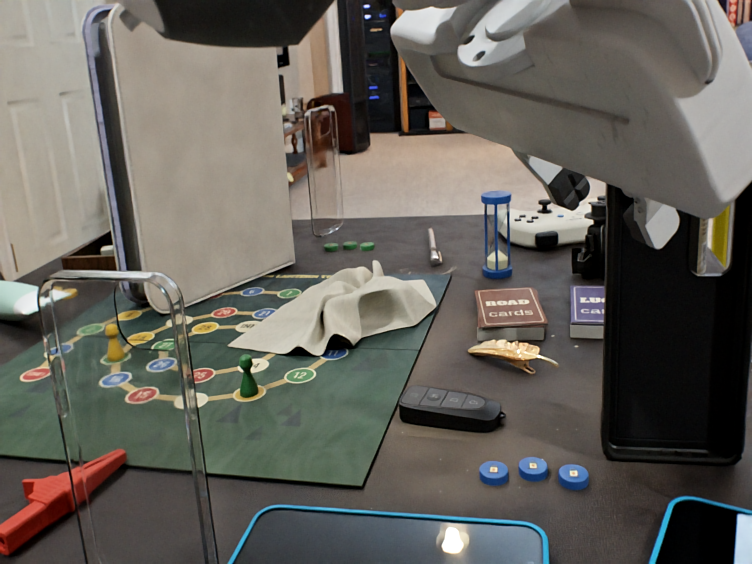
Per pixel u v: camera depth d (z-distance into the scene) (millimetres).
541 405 520
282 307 730
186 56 724
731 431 438
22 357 670
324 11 177
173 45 711
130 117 685
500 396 537
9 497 464
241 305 753
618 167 295
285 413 532
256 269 829
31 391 601
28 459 505
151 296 726
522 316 636
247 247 814
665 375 437
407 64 396
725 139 251
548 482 435
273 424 519
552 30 272
